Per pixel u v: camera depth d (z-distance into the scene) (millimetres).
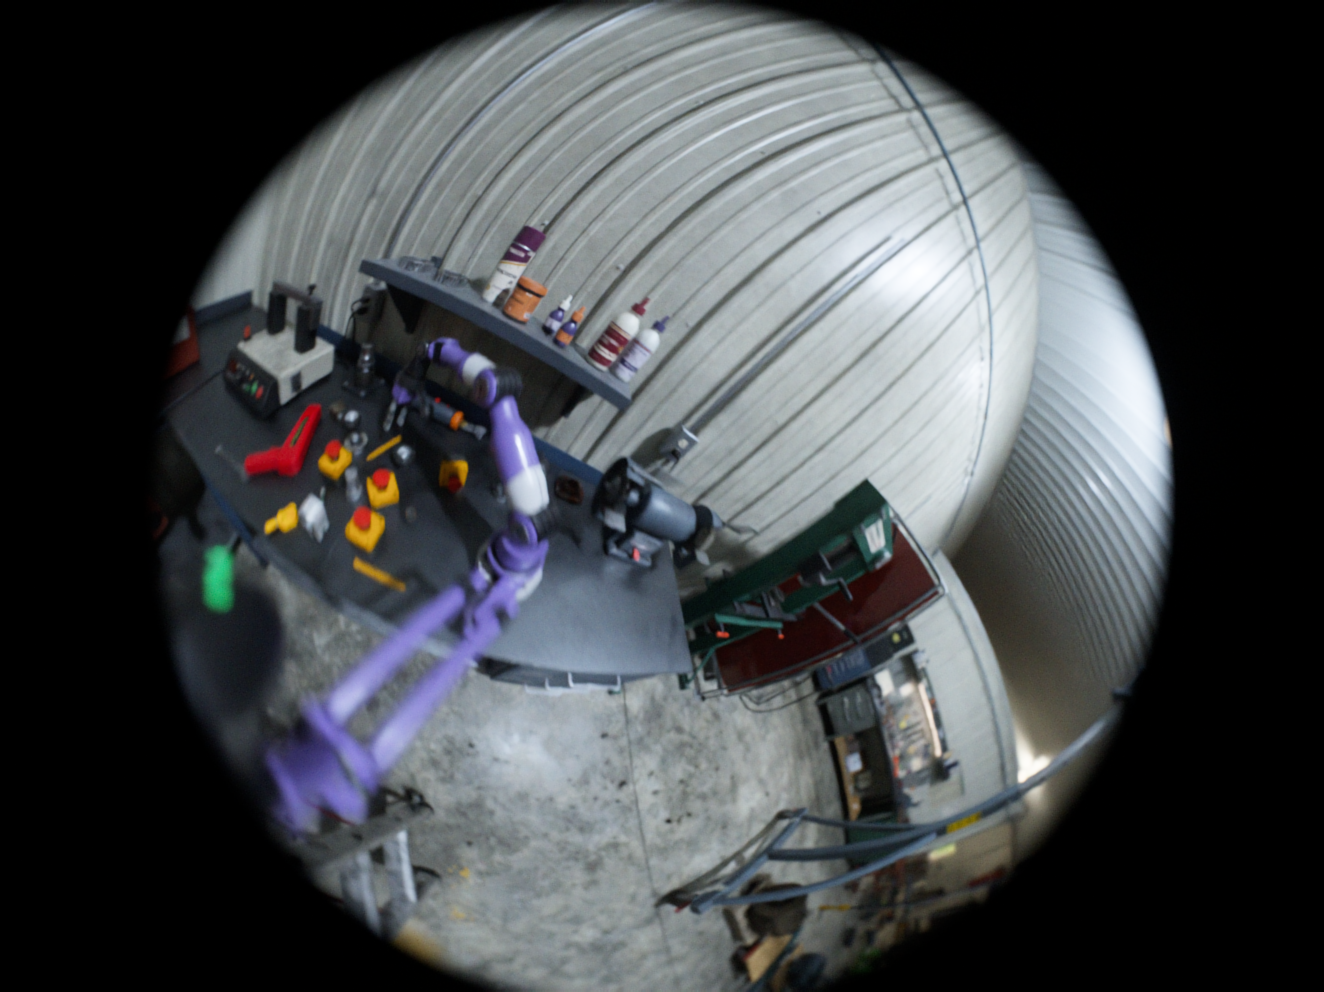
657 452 912
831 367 702
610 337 471
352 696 51
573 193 277
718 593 993
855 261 401
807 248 407
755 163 209
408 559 337
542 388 676
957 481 1405
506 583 401
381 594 260
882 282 432
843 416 859
